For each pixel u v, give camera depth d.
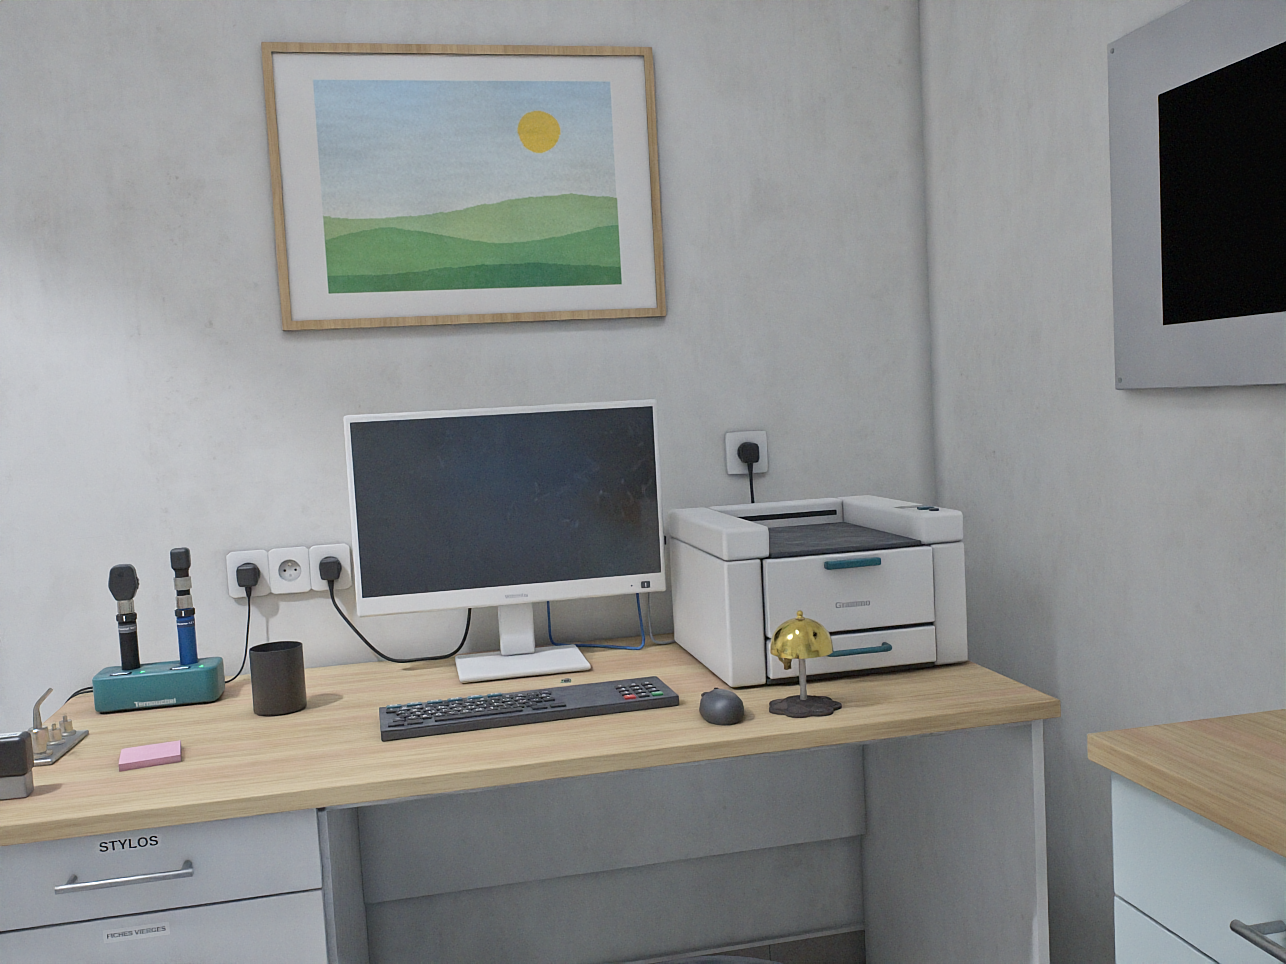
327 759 1.497
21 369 1.935
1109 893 1.807
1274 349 1.362
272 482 2.032
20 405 1.938
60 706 1.979
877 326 2.258
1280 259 1.342
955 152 2.132
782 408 2.226
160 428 1.987
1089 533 1.795
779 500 2.236
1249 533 1.454
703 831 2.198
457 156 2.056
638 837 2.171
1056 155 1.814
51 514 1.958
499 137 2.070
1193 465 1.548
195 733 1.657
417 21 2.038
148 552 1.995
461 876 2.104
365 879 2.067
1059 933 1.960
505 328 2.103
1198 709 1.571
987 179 2.026
